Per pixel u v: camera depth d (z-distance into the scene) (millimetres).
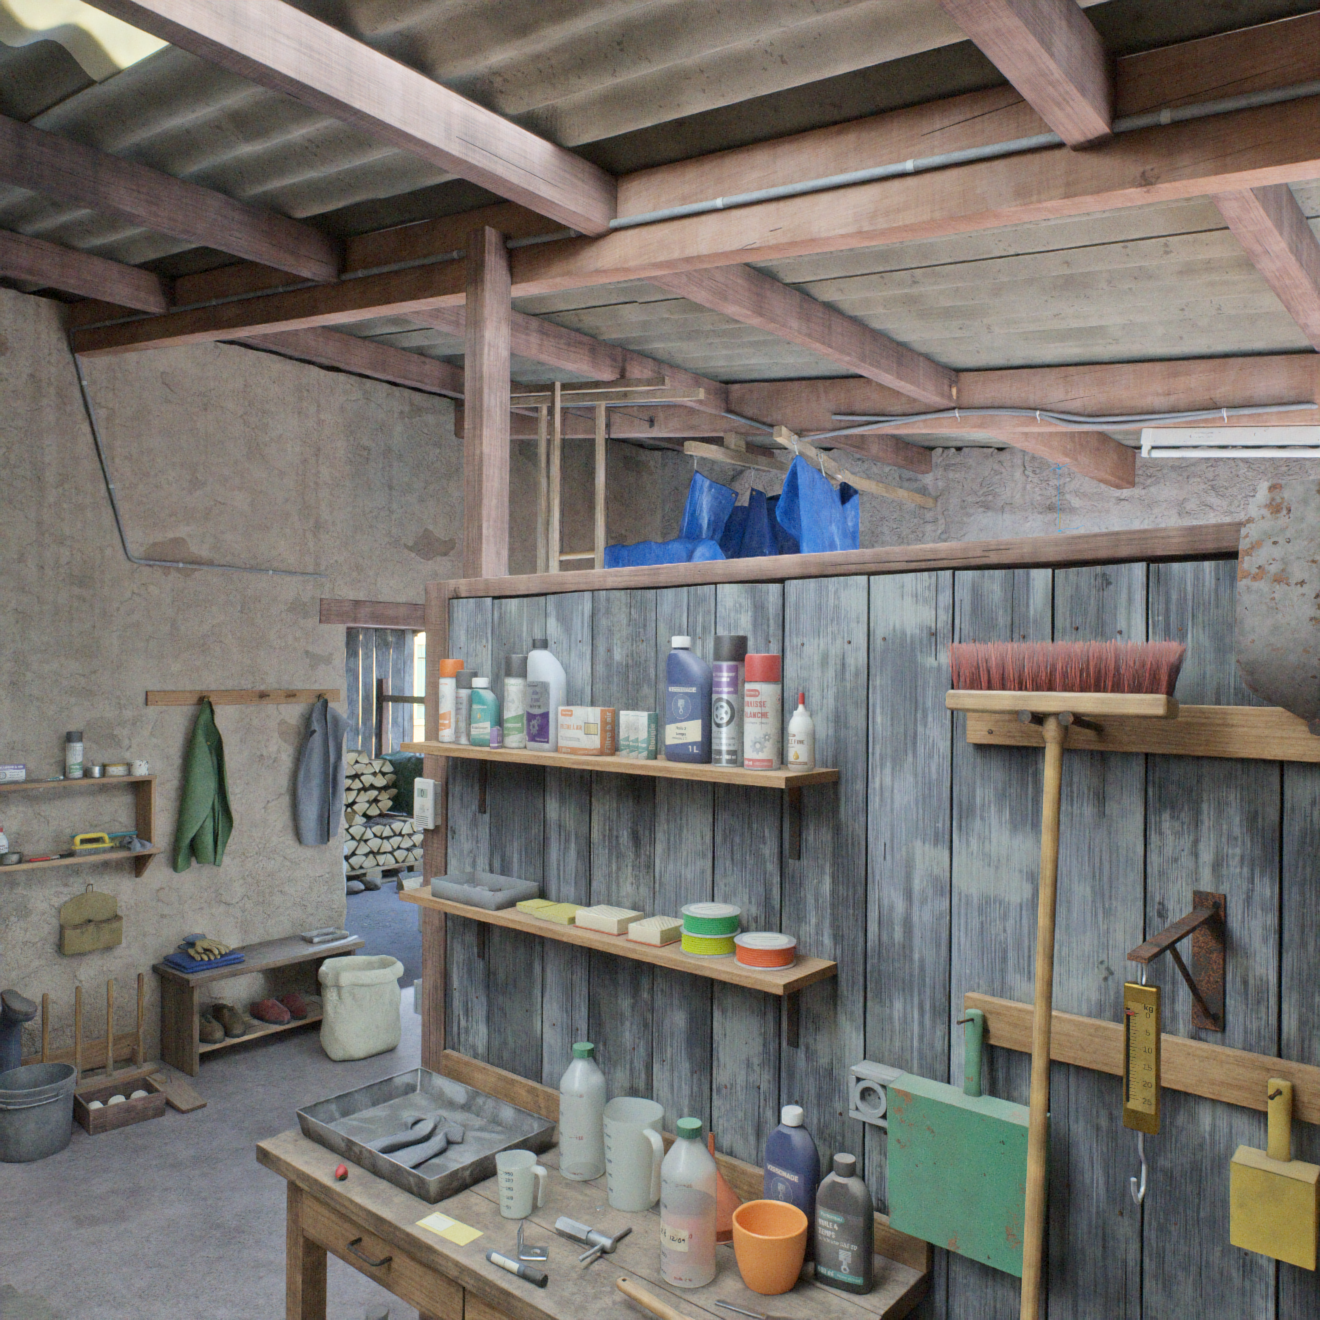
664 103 2134
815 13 1727
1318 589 1285
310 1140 2180
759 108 2163
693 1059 2060
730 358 4442
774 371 4705
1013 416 3999
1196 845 1479
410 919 7622
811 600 1894
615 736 2203
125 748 4760
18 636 4423
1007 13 1418
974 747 1694
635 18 1886
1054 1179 1607
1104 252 2757
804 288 3354
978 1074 1636
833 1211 1674
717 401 4817
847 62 1879
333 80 1904
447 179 2645
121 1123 4158
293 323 3463
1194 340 3449
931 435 5779
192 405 4983
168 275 3964
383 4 1861
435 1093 2390
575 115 2270
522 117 2344
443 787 2563
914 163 1960
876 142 2038
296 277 3396
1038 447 4507
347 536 5624
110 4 1644
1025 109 1849
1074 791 1591
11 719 4411
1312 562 1290
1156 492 5423
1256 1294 1427
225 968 4792
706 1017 2040
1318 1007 1383
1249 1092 1415
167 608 4901
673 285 2862
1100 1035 1540
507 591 2420
